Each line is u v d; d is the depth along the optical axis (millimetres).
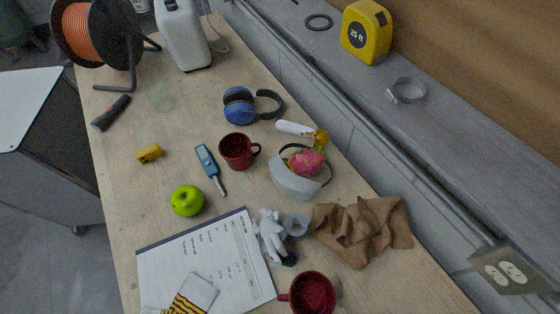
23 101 969
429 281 556
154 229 649
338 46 425
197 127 824
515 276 382
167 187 712
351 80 380
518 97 292
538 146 298
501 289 422
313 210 647
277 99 849
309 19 469
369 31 357
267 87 908
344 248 558
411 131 324
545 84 265
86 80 979
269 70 1047
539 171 286
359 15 357
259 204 671
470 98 342
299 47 732
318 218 630
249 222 637
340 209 632
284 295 497
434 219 562
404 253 589
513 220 259
